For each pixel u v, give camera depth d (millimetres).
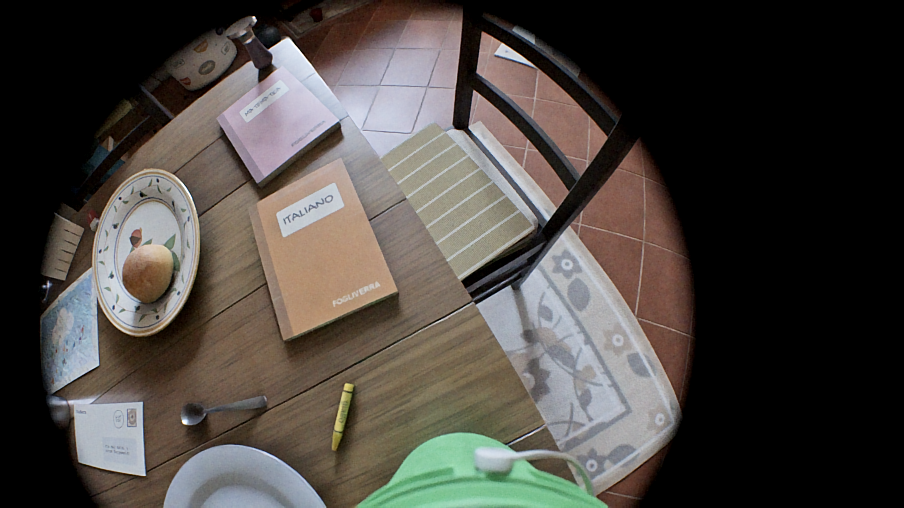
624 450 814
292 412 336
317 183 375
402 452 297
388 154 680
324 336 344
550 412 902
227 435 353
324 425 324
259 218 389
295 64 455
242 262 396
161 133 523
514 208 577
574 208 477
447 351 304
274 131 416
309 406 332
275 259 369
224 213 424
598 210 979
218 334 385
